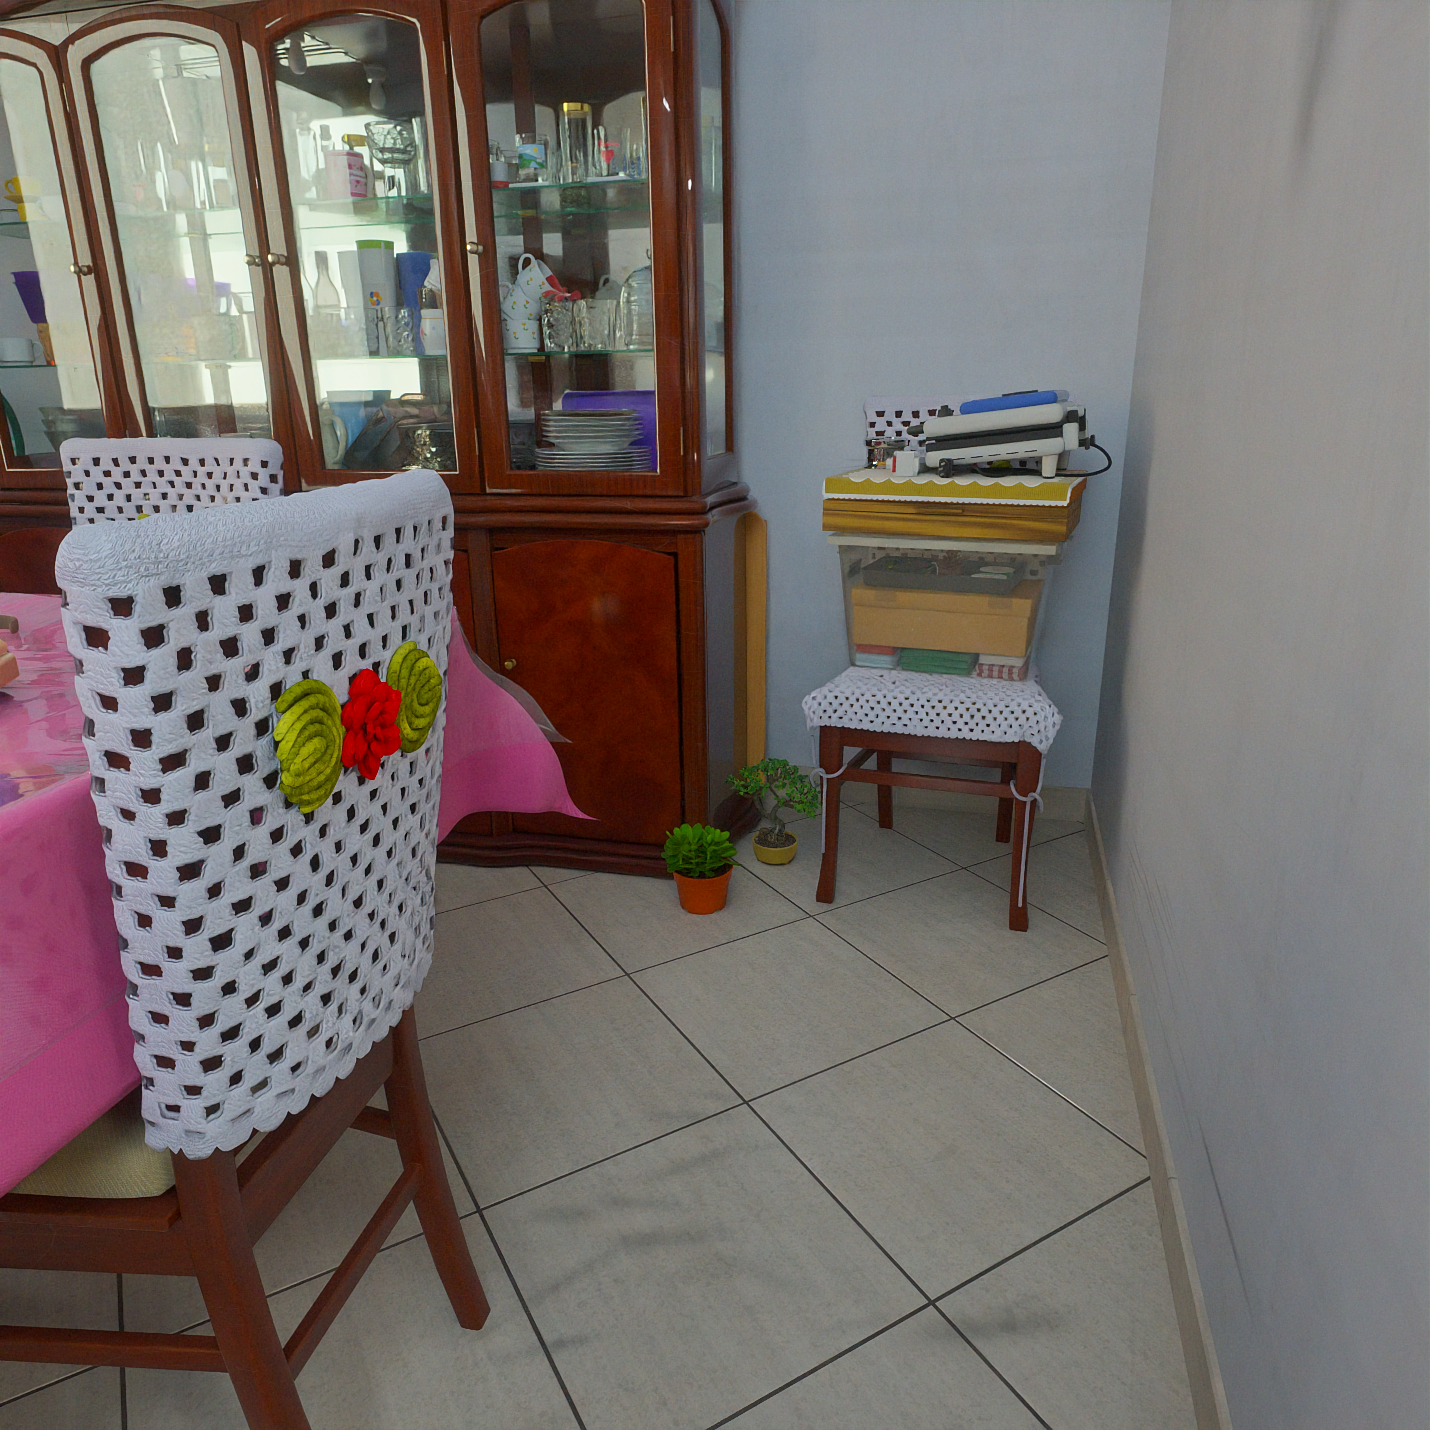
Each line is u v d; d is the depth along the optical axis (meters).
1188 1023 1.286
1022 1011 1.786
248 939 0.732
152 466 1.781
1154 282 2.004
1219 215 1.422
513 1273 1.274
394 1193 1.100
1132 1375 1.130
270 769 0.725
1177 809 1.442
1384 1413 0.656
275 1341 0.883
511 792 1.297
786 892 2.218
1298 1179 0.845
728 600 2.337
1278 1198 0.893
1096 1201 1.370
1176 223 1.786
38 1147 0.720
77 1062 0.747
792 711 2.670
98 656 0.615
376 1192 1.406
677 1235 1.327
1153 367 1.944
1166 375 1.786
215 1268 0.831
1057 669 2.464
